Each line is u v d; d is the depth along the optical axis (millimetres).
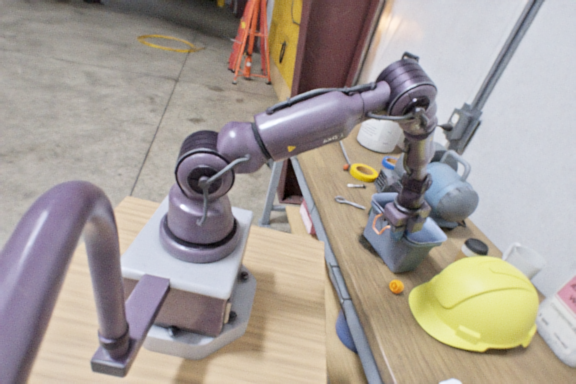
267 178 2953
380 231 913
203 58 6080
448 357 696
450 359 693
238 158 428
